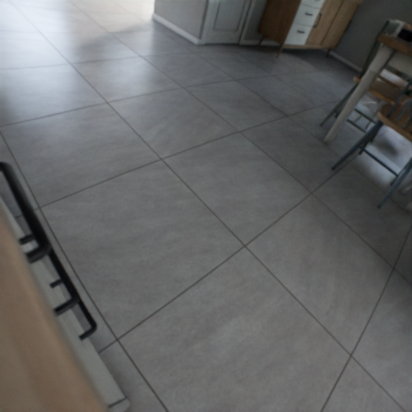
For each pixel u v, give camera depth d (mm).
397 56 1263
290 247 1108
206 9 2262
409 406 791
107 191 1044
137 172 1154
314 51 3857
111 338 709
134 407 616
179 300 841
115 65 1778
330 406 731
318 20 2924
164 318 790
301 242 1143
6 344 82
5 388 75
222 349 772
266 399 705
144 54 2028
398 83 1999
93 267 830
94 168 1103
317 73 3012
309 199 1351
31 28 1848
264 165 1433
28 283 97
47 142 1127
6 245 103
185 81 1864
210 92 1844
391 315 1010
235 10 2493
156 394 648
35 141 1112
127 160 1185
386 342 922
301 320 901
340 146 1861
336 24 3238
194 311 830
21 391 75
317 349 842
